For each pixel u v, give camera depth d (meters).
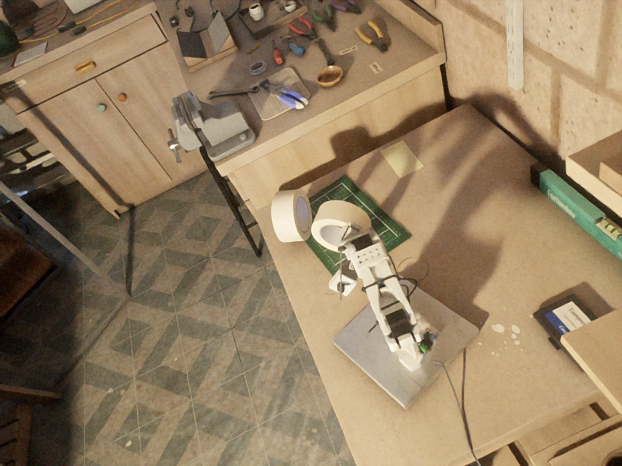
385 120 1.354
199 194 2.727
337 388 0.906
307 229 1.143
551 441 1.240
